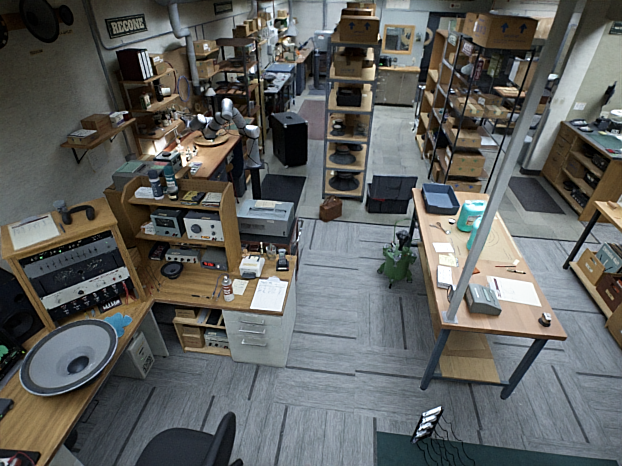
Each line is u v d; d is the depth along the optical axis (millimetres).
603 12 4315
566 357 2906
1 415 1709
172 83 3966
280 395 2606
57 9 2369
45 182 2430
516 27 3483
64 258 2012
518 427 2437
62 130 2535
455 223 3007
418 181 5436
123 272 2237
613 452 2302
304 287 3529
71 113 2602
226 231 2430
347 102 4187
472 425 2446
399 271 3449
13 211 2209
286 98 8054
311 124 7462
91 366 1816
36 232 1984
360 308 3317
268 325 2442
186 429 1945
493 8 9477
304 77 9411
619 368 2825
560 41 1224
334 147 5031
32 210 2346
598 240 4264
